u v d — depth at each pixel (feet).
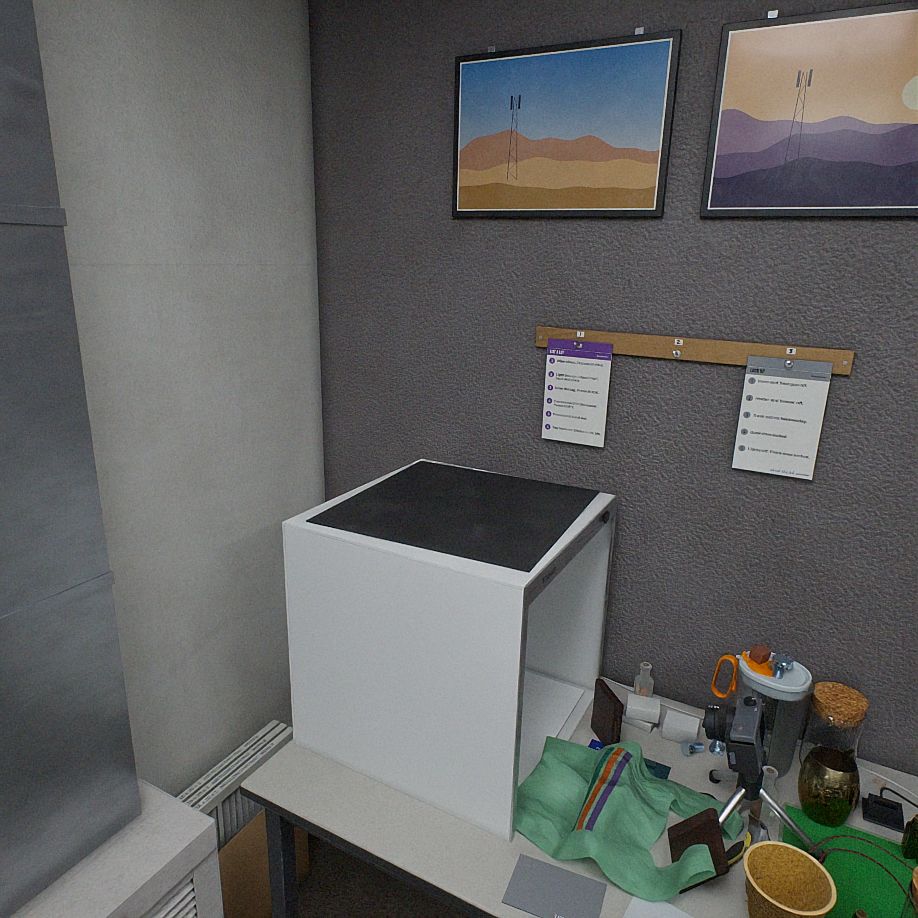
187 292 4.770
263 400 5.587
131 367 4.478
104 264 4.204
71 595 3.731
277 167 5.322
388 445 6.002
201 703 5.514
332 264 5.821
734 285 4.376
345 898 6.260
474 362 5.400
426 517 4.345
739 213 4.225
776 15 3.929
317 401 6.190
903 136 3.756
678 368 4.666
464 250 5.210
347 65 5.304
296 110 5.404
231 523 5.490
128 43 4.119
